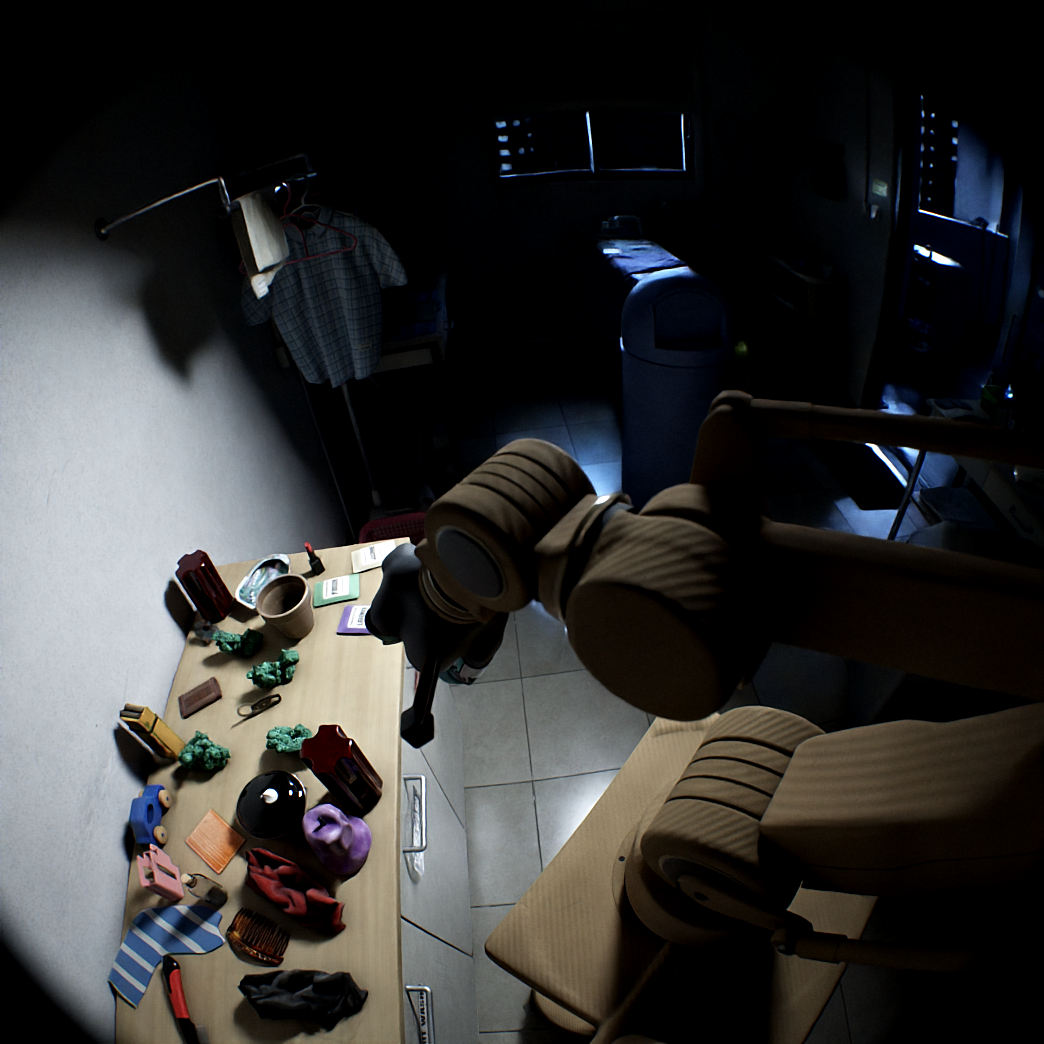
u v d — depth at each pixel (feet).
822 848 0.791
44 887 1.681
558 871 1.616
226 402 4.712
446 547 0.947
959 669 0.595
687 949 1.336
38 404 2.232
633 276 7.983
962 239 11.423
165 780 2.810
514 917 1.511
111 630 2.826
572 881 1.584
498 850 5.047
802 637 0.773
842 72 5.931
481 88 7.994
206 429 4.313
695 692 0.736
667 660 0.733
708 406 6.841
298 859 2.467
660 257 8.759
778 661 6.189
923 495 6.196
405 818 2.986
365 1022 1.839
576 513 0.916
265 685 3.205
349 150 8.732
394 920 2.226
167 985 1.825
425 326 7.627
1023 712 0.579
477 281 11.072
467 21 6.931
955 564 0.564
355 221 4.478
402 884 2.633
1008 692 0.545
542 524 0.900
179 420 3.863
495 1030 3.699
